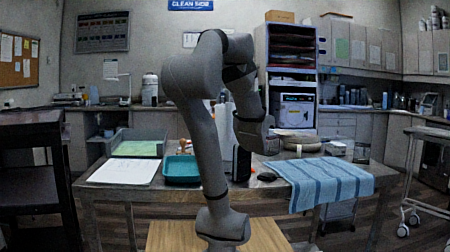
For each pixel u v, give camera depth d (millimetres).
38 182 1299
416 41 3247
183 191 809
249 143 739
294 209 844
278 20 3284
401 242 1719
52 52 3209
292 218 2375
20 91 2466
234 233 543
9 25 2081
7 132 927
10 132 935
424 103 3236
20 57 2385
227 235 550
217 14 3614
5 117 1166
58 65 3444
